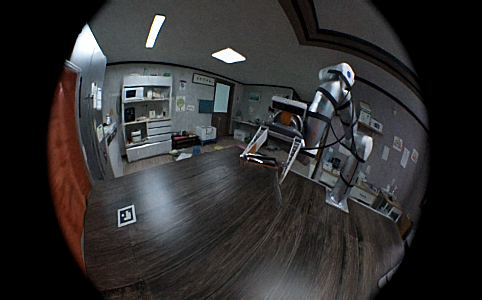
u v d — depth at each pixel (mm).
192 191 485
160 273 139
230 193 524
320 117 332
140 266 123
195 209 397
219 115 4158
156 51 1229
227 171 700
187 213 369
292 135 246
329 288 94
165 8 356
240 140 4475
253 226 368
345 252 192
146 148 1984
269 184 633
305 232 335
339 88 272
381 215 250
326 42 629
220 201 465
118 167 1120
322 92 315
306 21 479
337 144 1353
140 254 156
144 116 2019
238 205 460
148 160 2034
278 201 215
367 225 254
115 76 1040
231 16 673
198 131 3275
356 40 294
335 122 1317
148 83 1593
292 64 1589
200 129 3182
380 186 748
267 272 207
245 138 4352
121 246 133
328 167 1175
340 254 195
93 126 317
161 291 91
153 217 297
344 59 696
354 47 387
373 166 883
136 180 426
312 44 792
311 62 1242
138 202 322
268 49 1314
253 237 324
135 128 1909
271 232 346
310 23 479
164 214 329
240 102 4653
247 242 305
